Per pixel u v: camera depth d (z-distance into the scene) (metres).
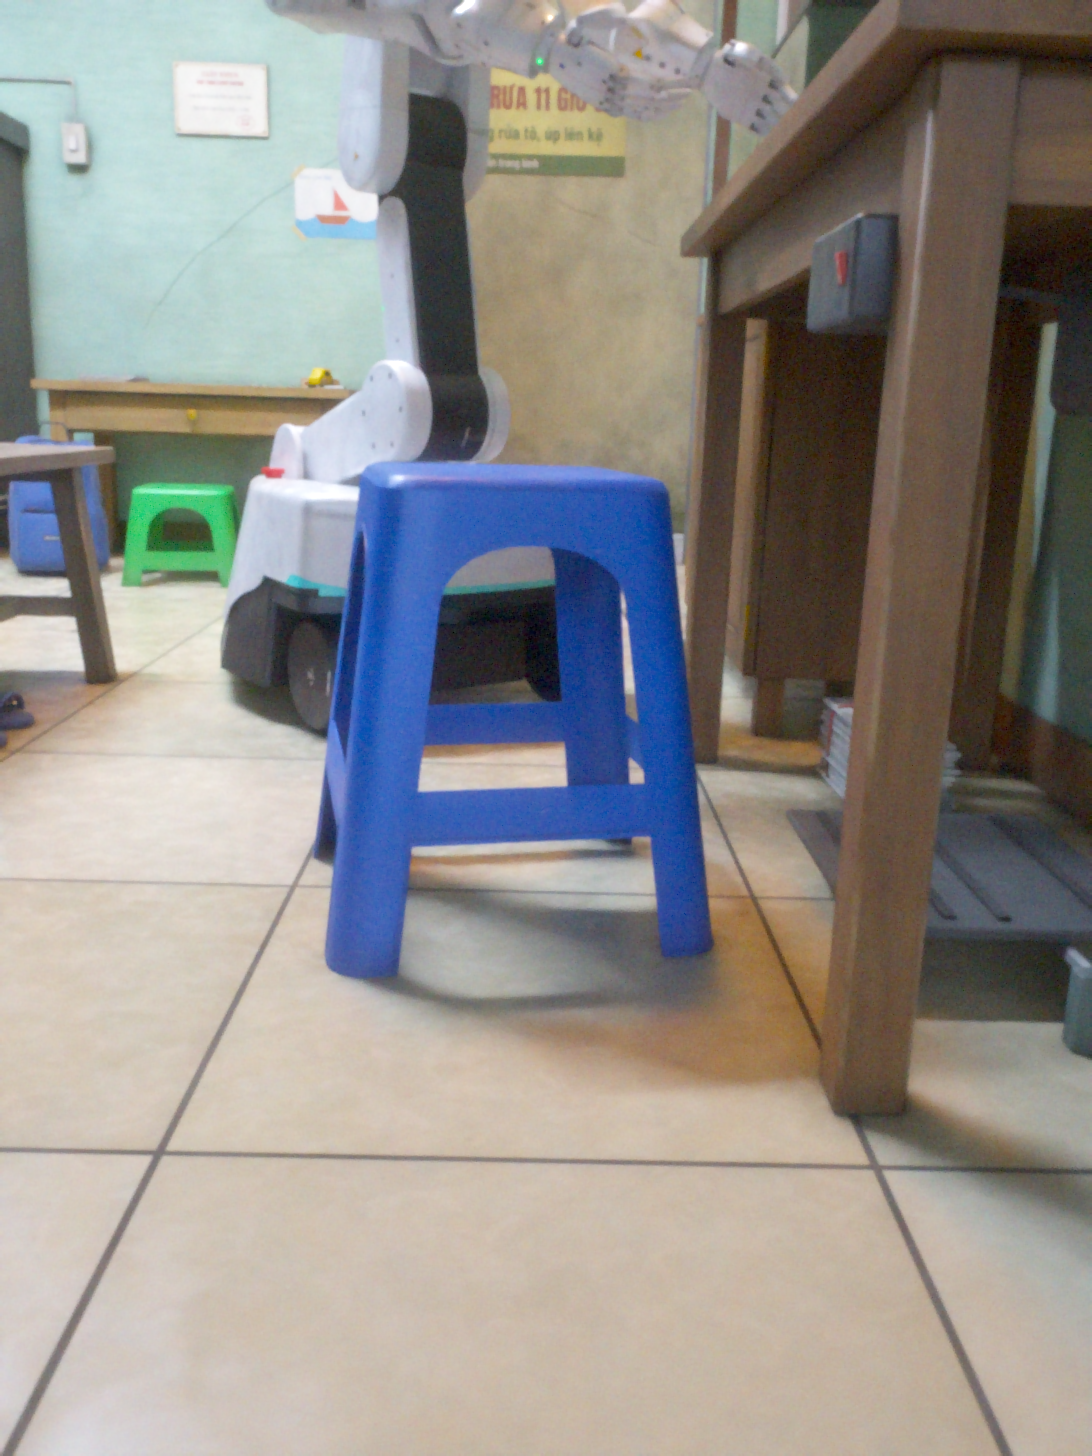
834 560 1.966
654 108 1.523
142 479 4.269
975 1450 0.631
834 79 0.870
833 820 1.396
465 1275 0.747
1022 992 1.146
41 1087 0.936
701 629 1.828
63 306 4.128
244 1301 0.720
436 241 1.951
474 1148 0.876
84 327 4.145
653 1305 0.727
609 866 1.433
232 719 2.044
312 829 1.526
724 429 1.758
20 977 1.112
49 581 3.512
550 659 2.169
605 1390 0.663
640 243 5.231
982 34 0.728
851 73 0.824
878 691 0.853
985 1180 0.858
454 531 1.101
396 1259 0.759
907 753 0.863
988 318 0.793
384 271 1.979
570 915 1.289
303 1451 0.618
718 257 1.702
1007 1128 0.923
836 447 1.923
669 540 1.157
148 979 1.116
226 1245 0.767
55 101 3.975
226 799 1.630
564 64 1.502
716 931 1.261
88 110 3.983
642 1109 0.933
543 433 5.416
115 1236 0.772
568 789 1.155
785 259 1.258
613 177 5.166
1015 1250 0.786
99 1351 0.678
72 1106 0.912
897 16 0.720
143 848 1.442
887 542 0.832
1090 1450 0.634
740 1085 0.971
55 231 4.070
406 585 1.099
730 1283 0.748
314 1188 0.826
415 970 1.151
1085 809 1.650
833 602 1.982
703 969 1.173
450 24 1.505
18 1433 0.623
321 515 1.853
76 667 2.401
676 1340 0.700
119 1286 0.729
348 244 4.092
